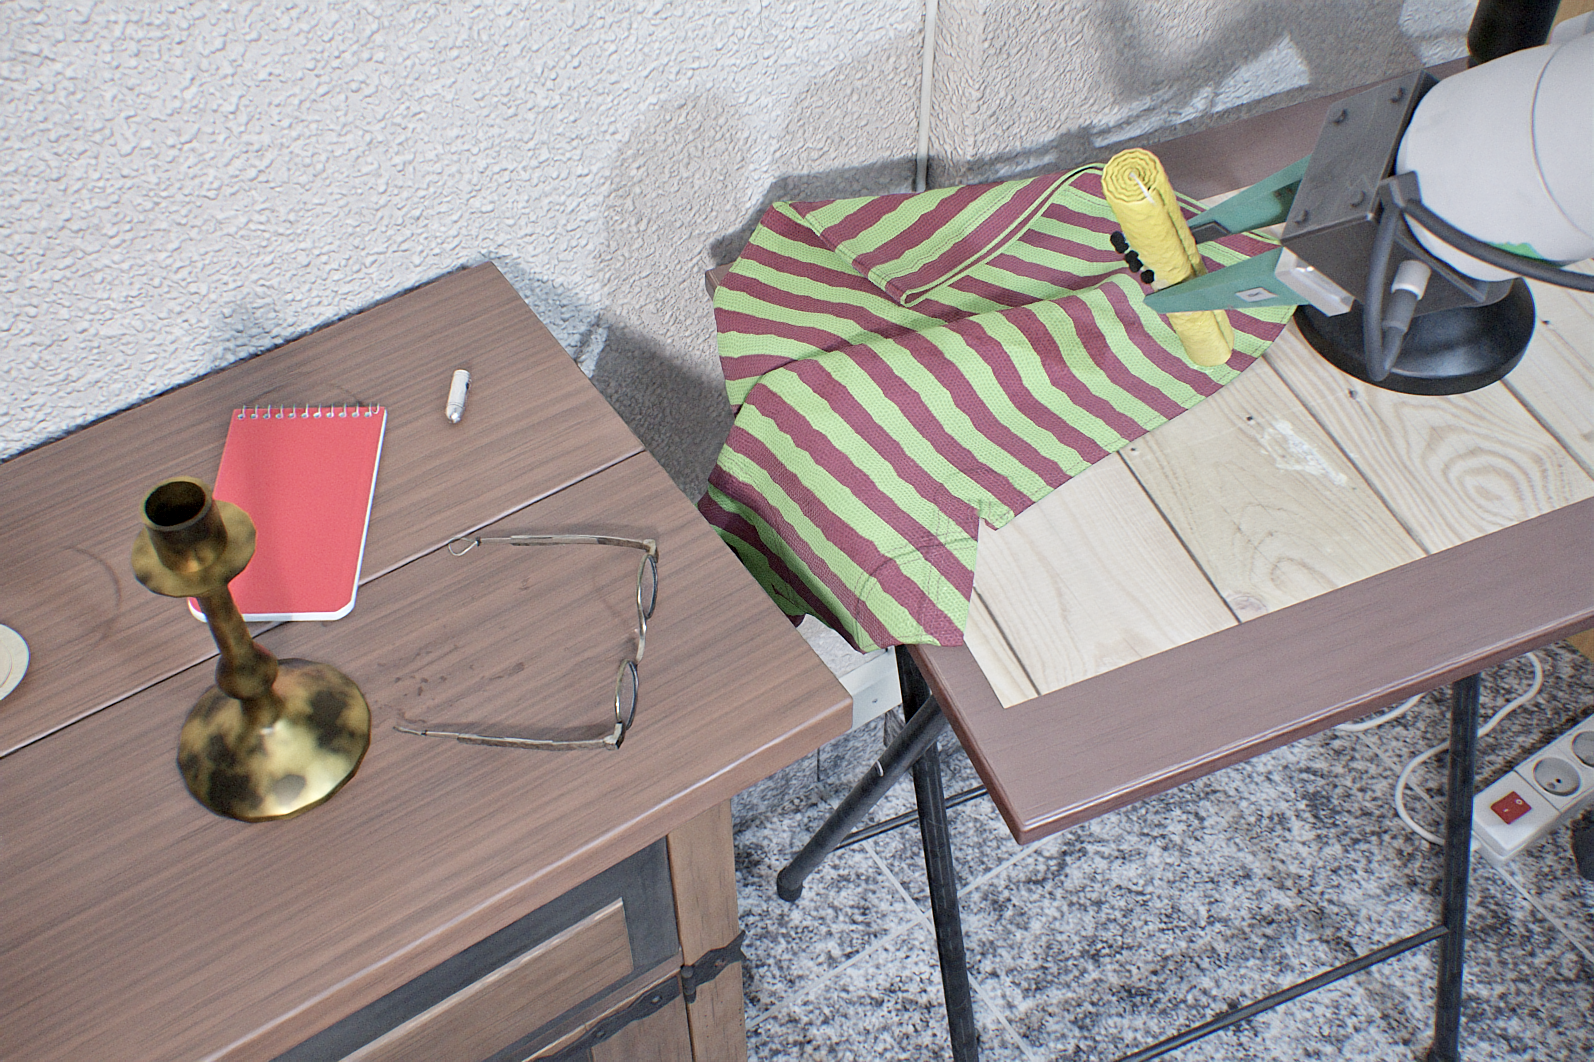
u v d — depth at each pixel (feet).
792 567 3.087
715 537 2.775
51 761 2.519
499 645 2.644
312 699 2.513
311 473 2.840
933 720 3.175
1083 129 3.824
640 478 2.855
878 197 3.370
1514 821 5.179
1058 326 3.091
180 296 2.958
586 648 2.639
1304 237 2.138
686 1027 3.230
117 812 2.464
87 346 2.919
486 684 2.598
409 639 2.652
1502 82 1.910
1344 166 2.128
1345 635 2.769
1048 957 5.058
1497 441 3.024
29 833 2.444
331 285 3.125
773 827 5.338
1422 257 2.073
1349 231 2.083
